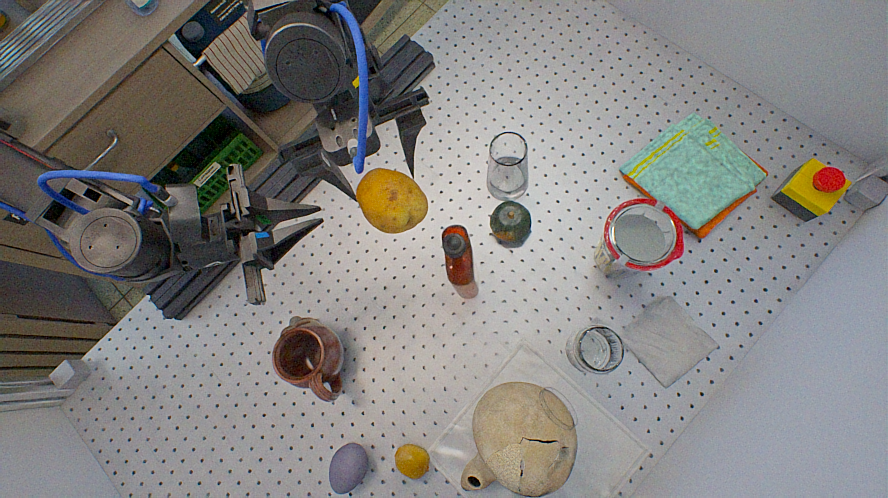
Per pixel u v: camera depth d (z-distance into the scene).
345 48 0.389
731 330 0.732
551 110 0.867
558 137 0.851
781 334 0.672
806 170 0.728
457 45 0.929
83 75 1.158
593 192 0.817
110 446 0.805
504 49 0.913
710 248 0.768
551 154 0.844
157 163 1.434
